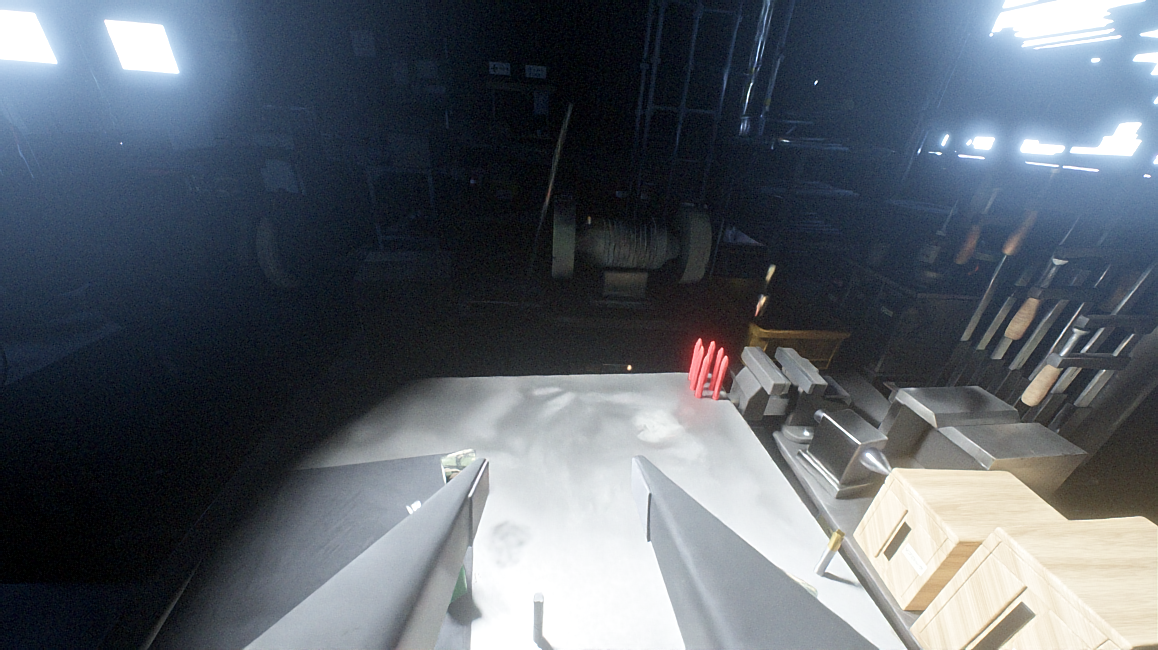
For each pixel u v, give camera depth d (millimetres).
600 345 2734
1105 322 724
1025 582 467
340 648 71
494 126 6096
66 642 1102
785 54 4991
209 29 5552
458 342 2489
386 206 5826
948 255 1420
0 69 5762
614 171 6780
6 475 1265
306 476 652
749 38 5871
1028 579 464
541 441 760
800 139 2777
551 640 475
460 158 6526
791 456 917
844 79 3952
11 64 5744
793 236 3087
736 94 6204
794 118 3159
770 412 981
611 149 6614
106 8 5528
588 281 1483
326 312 2871
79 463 1612
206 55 5674
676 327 1348
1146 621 406
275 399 1662
